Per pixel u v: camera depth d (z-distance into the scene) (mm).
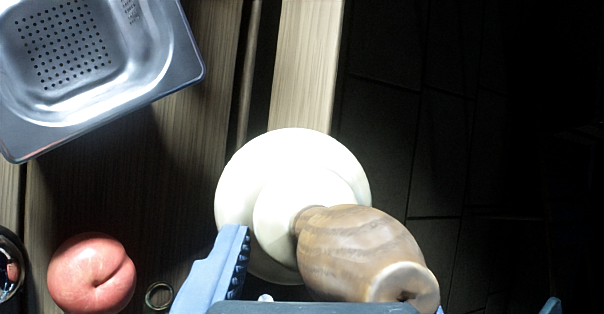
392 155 1734
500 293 2399
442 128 1902
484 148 2117
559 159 1877
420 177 1848
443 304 2065
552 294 1694
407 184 1805
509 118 2234
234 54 484
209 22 462
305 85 485
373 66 1625
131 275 380
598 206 2370
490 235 2246
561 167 1875
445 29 1849
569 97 2227
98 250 358
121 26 403
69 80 387
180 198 466
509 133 2249
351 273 72
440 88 1870
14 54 355
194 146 469
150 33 365
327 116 473
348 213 88
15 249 354
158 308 458
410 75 1747
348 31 1545
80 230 408
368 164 1662
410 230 1848
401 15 1685
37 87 371
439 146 1902
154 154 444
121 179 427
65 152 393
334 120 1543
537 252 2332
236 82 530
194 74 354
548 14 2337
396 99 1714
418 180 1842
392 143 1726
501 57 2136
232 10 476
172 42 340
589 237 1950
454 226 2036
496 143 2180
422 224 1891
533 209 2375
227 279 129
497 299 2387
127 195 432
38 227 384
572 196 1897
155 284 453
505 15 2129
